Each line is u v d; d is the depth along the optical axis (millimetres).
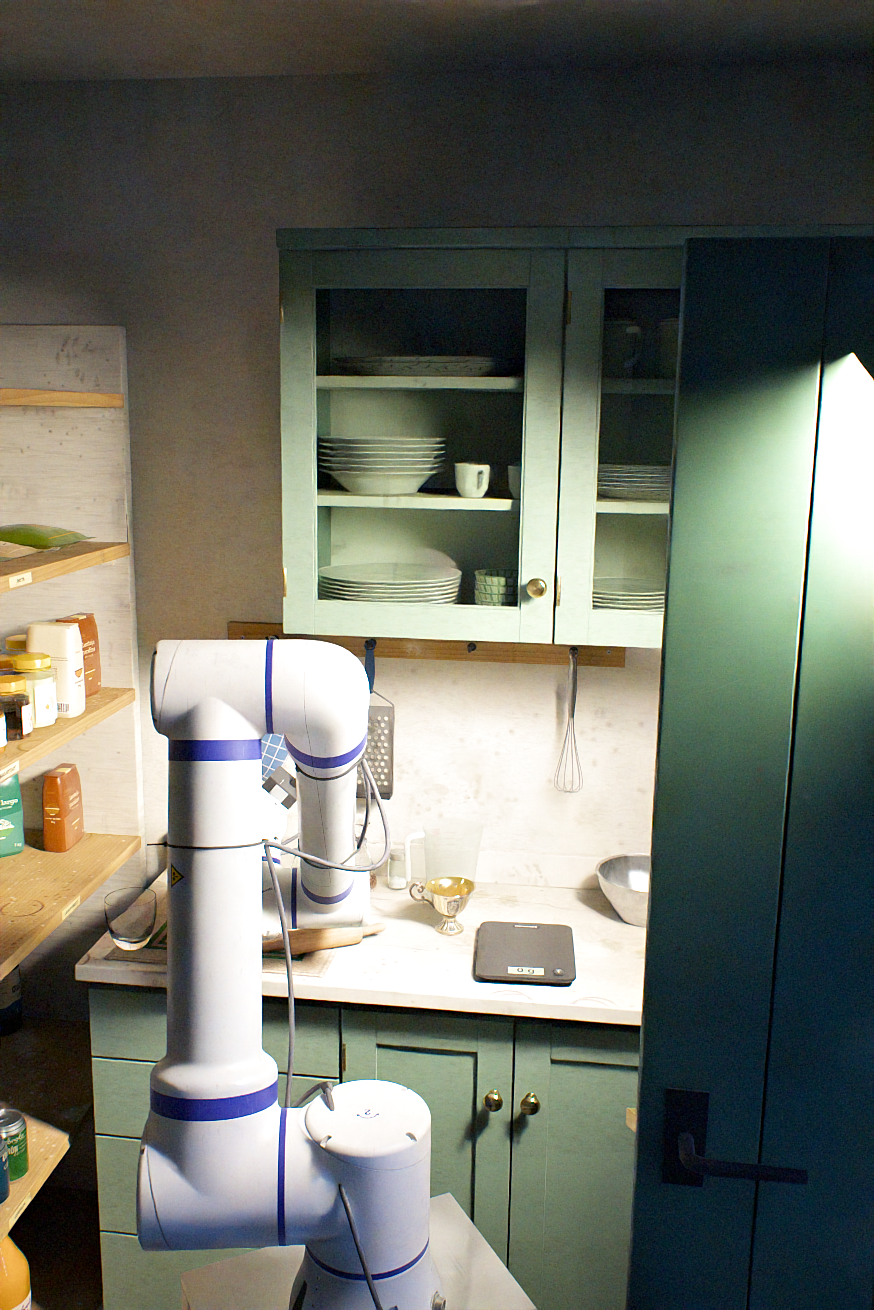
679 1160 1329
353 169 2182
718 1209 1336
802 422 1154
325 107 2167
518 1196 2034
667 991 1294
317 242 1885
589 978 1995
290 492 1984
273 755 2372
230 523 2350
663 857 1265
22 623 2410
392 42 1966
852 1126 1290
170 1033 1433
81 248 2281
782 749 1221
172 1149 1391
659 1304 1373
